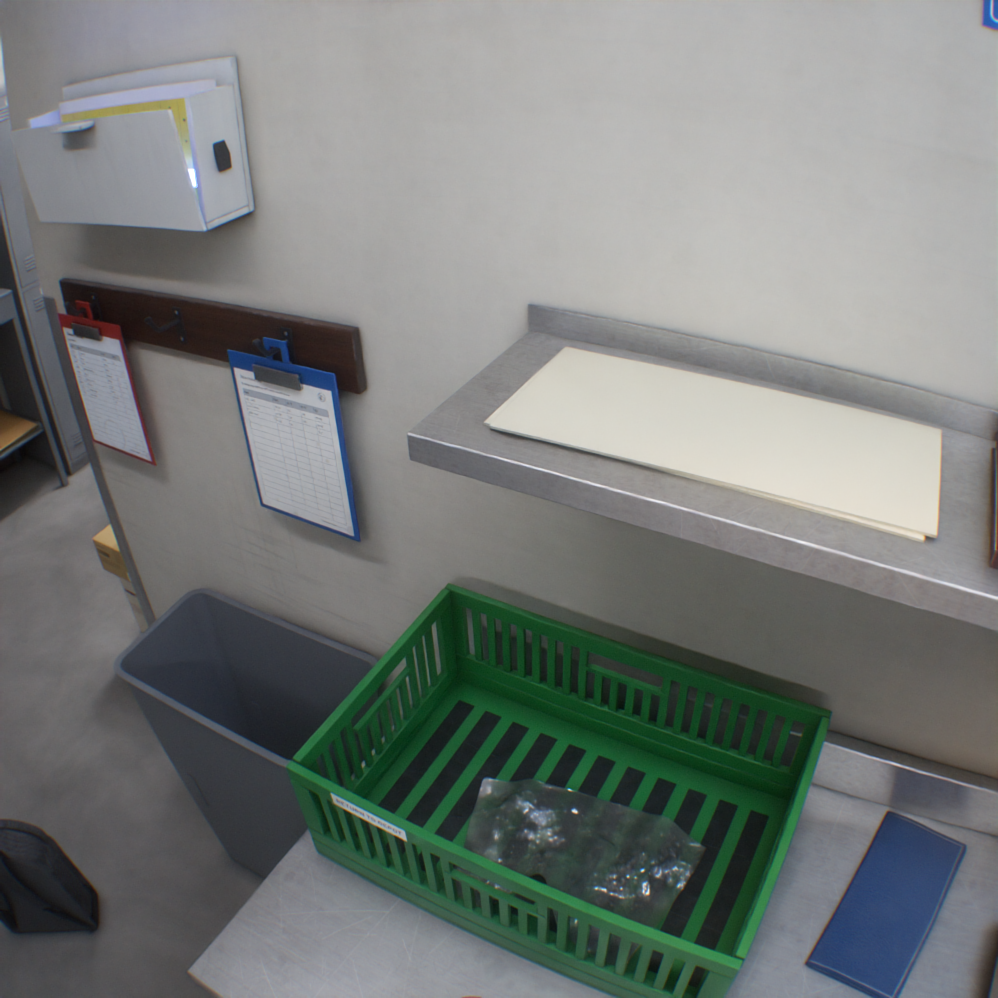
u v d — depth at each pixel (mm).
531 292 1023
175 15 1050
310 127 1050
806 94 731
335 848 1068
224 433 1505
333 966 967
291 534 1560
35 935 1749
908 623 985
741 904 1006
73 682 2551
